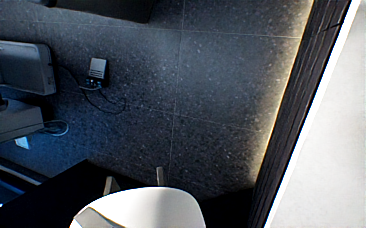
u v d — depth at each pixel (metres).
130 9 1.063
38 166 2.381
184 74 1.284
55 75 1.737
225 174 1.427
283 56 1.043
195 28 1.161
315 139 0.228
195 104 1.328
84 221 0.100
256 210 0.749
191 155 1.482
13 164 2.549
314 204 0.255
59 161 2.175
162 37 1.255
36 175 2.389
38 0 0.689
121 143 1.717
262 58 1.083
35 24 1.622
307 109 0.380
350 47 0.189
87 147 1.910
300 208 0.264
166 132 1.497
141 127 1.572
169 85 1.352
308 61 0.528
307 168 0.243
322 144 0.227
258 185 0.953
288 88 0.840
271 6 0.989
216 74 1.207
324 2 0.525
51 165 2.264
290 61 1.039
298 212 0.267
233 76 1.173
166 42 1.256
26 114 1.716
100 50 1.468
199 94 1.293
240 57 1.123
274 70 1.081
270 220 0.293
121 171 1.843
